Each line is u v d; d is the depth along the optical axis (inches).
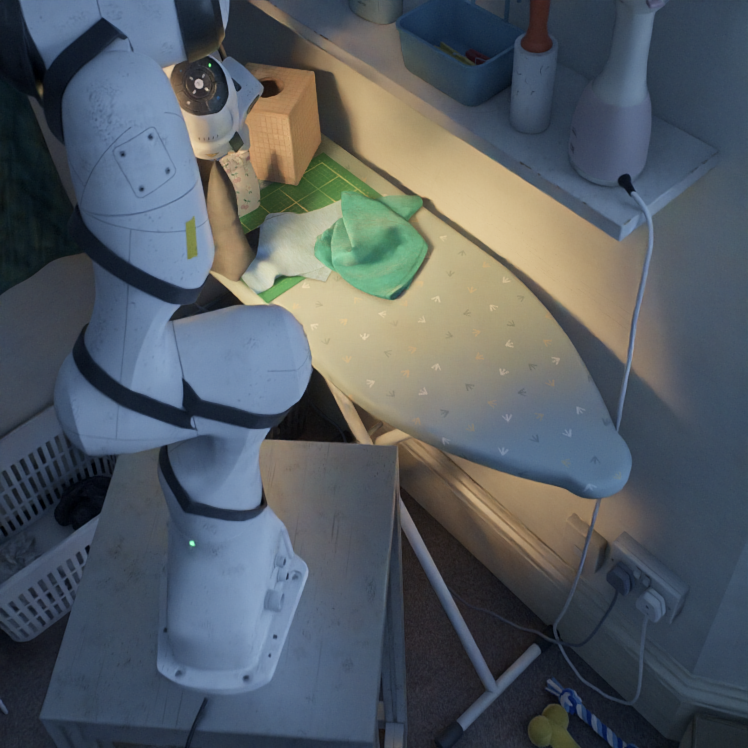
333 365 57.90
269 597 44.79
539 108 47.03
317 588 47.60
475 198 63.70
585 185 45.51
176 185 32.87
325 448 52.91
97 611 47.29
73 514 90.52
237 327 37.27
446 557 88.84
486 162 60.99
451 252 63.64
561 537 76.73
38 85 33.11
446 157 63.94
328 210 66.40
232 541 43.13
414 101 50.89
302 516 50.24
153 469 52.48
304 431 98.42
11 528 92.64
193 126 47.70
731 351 52.72
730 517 59.62
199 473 40.43
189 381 36.57
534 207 59.54
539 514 77.64
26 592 80.39
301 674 44.86
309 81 67.04
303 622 46.49
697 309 53.14
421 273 62.51
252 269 62.41
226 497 41.02
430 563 77.04
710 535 62.01
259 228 64.40
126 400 35.89
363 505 50.51
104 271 34.18
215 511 41.20
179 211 33.28
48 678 83.01
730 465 57.30
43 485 93.93
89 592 47.95
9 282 76.95
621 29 40.66
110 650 45.98
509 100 49.97
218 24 33.81
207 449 40.34
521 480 77.19
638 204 44.12
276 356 37.30
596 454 53.10
